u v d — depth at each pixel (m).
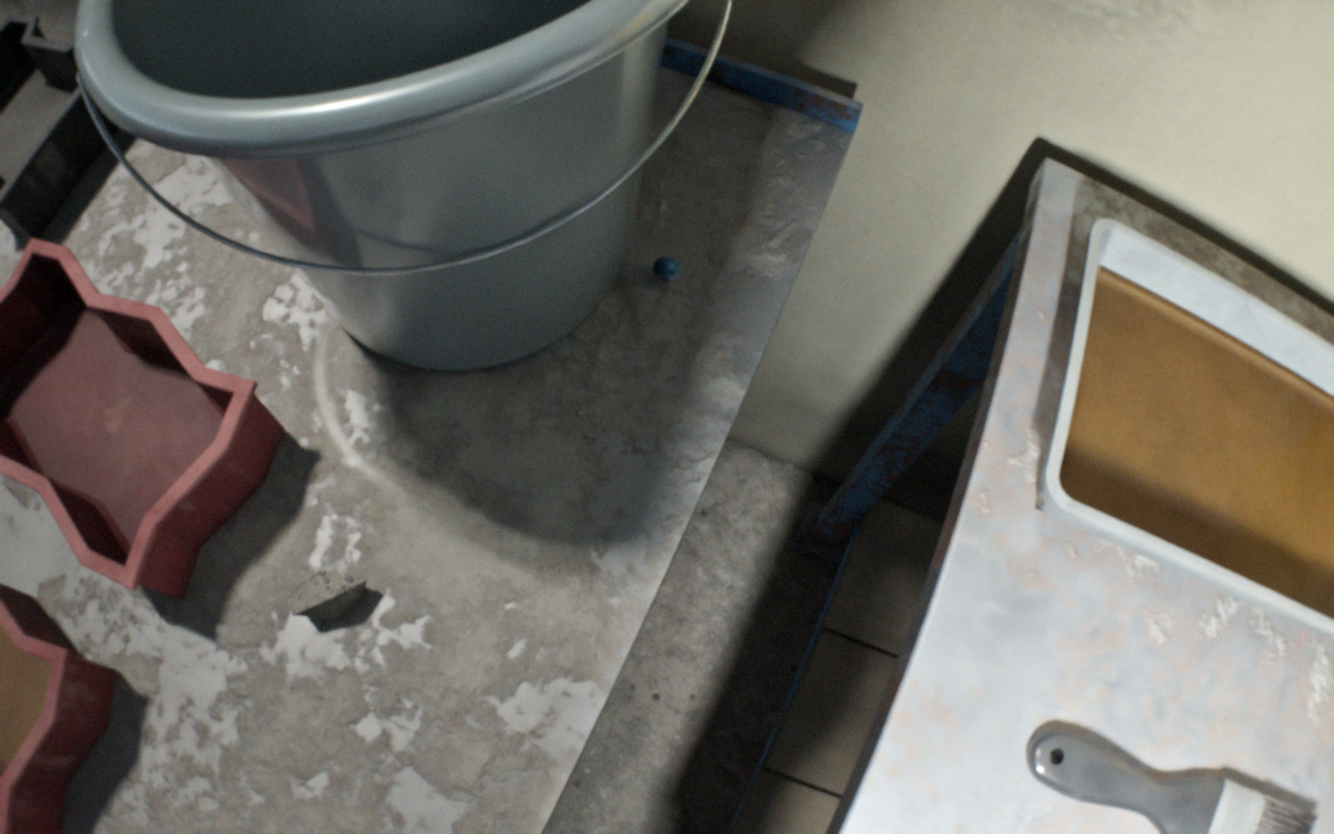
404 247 0.339
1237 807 0.324
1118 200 0.493
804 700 0.985
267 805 0.393
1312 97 0.383
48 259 0.464
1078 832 0.342
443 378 0.493
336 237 0.331
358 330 0.452
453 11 0.486
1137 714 0.365
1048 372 0.442
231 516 0.458
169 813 0.386
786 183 0.550
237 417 0.413
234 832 0.385
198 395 0.482
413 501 0.464
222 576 0.444
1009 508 0.411
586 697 0.422
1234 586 0.346
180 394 0.482
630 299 0.513
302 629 0.433
